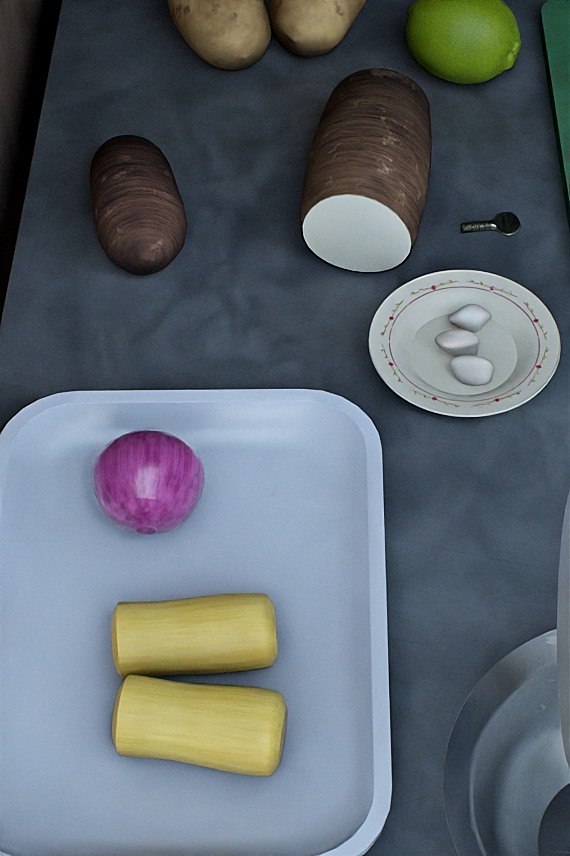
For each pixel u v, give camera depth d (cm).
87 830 79.6
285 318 98.5
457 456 92.3
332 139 98.7
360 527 87.9
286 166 106.0
